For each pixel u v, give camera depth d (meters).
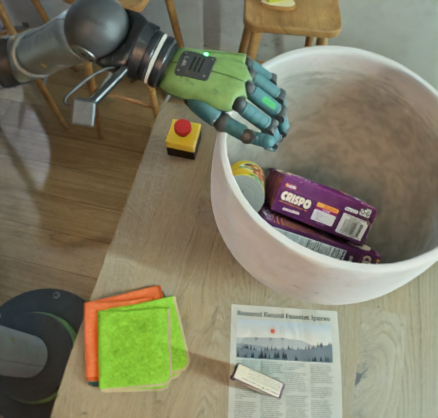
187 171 0.884
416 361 0.708
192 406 0.680
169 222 0.829
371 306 0.754
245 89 0.405
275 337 0.730
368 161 0.763
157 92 1.991
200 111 0.417
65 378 0.698
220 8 1.628
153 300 0.739
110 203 1.722
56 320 1.377
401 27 1.474
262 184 0.626
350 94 0.683
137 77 0.423
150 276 0.779
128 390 0.685
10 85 0.641
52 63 0.497
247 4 1.136
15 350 1.084
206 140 0.920
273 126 0.416
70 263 1.604
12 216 1.694
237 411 0.676
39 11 1.623
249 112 0.405
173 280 0.775
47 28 0.454
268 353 0.718
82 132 1.884
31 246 1.636
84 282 1.570
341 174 0.805
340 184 0.811
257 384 0.629
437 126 0.586
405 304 0.755
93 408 0.677
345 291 0.501
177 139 0.856
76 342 0.726
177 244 0.808
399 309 0.751
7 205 1.717
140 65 0.406
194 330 0.735
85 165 1.805
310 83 0.671
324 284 0.492
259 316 0.746
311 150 0.804
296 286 0.533
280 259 0.487
